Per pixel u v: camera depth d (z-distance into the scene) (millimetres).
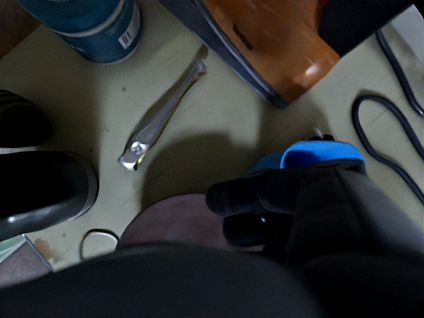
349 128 224
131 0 182
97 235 225
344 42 136
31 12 149
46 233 225
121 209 225
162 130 220
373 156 220
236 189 68
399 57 223
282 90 189
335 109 224
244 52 192
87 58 211
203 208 209
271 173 63
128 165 205
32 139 199
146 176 224
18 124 176
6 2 242
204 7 202
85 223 225
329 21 133
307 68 158
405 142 224
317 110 224
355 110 218
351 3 115
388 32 223
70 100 224
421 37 209
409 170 225
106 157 224
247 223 74
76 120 224
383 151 224
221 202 68
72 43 182
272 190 59
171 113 219
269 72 184
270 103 214
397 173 225
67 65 223
